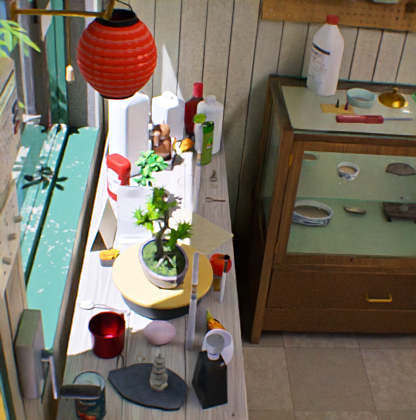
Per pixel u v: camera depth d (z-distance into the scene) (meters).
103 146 2.592
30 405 1.284
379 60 2.409
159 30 2.313
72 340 1.598
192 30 2.317
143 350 1.592
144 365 1.539
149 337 1.578
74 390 1.246
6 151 0.906
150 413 1.445
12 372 1.128
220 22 2.305
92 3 2.114
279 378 2.473
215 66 2.402
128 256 1.757
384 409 2.387
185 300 1.640
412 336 2.701
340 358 2.577
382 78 2.452
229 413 1.462
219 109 2.255
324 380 2.481
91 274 1.795
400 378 2.513
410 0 2.251
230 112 2.514
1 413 1.087
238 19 2.302
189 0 2.253
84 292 1.736
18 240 1.106
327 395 2.424
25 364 1.143
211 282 1.704
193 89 2.321
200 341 1.630
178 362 1.570
